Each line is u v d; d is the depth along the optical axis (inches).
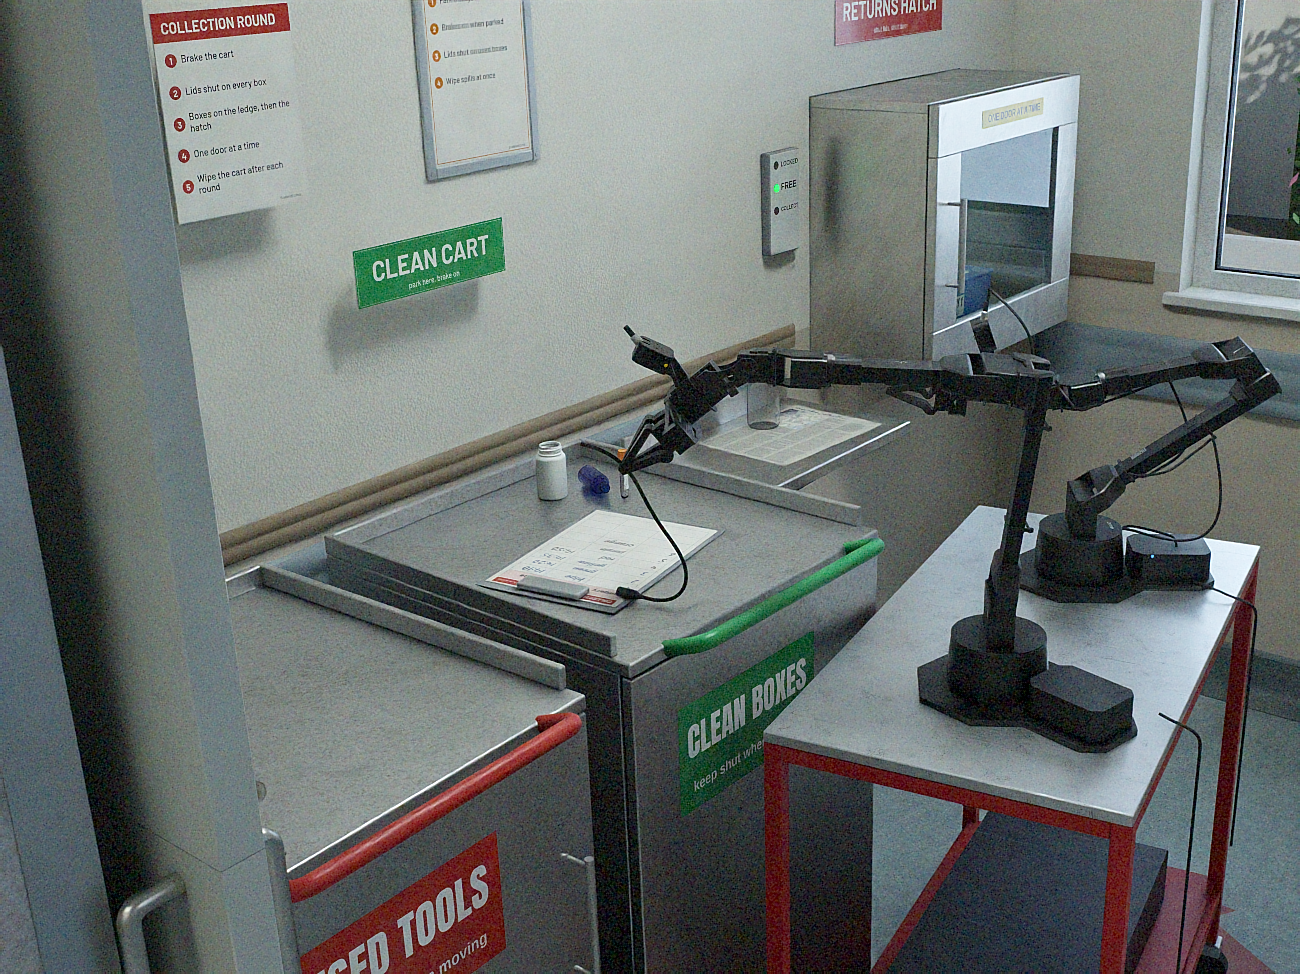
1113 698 75.19
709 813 82.60
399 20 89.20
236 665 38.49
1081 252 146.43
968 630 80.34
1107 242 144.46
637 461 77.99
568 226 103.44
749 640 82.12
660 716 77.50
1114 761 73.77
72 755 38.95
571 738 71.91
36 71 33.93
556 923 73.75
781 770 78.15
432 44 91.25
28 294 37.08
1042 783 72.19
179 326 35.32
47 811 38.71
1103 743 74.69
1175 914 102.06
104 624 39.54
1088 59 140.49
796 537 89.18
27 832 38.39
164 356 35.17
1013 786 72.04
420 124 91.93
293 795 64.68
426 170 92.87
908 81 129.84
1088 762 73.78
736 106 114.70
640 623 79.14
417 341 95.17
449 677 74.28
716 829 83.43
